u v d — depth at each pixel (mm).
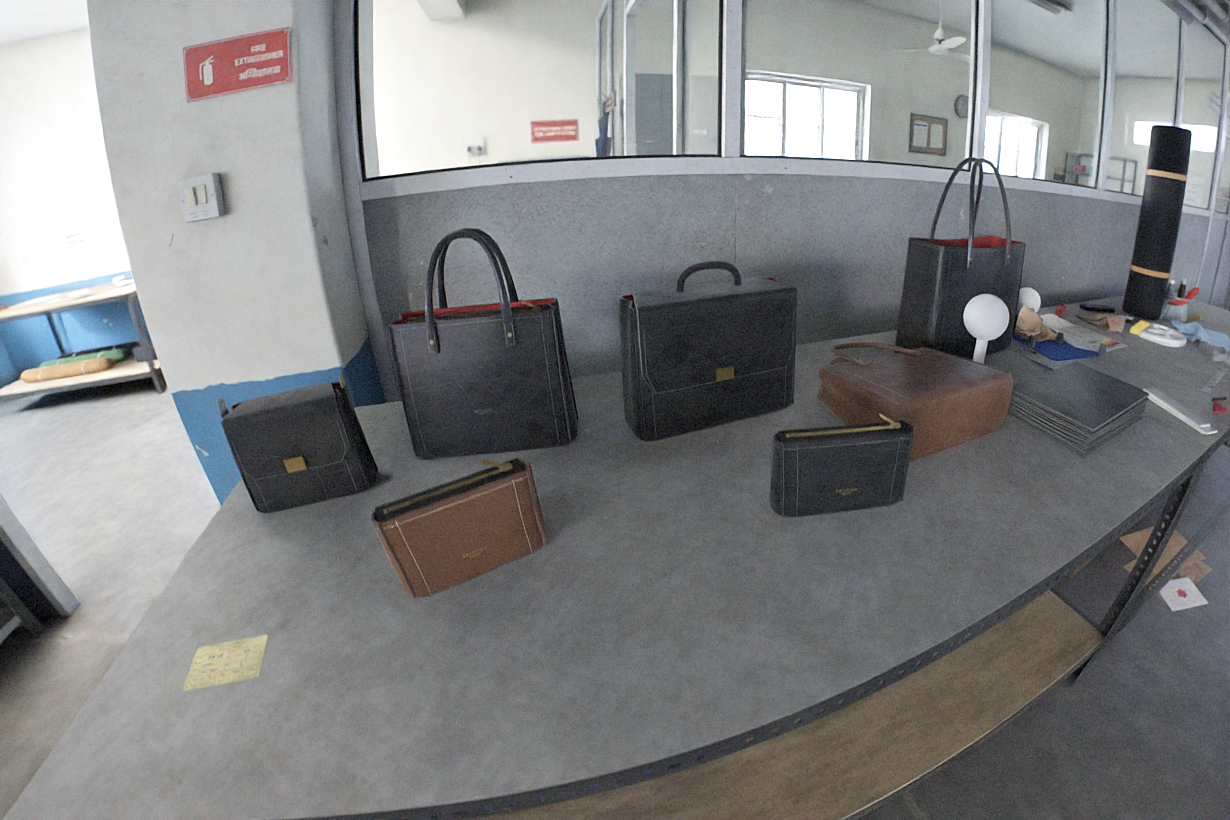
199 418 763
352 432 616
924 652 450
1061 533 595
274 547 496
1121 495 657
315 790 244
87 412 1929
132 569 1035
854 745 810
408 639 420
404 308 1093
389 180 977
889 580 546
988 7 1442
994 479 727
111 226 2346
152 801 179
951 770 869
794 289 875
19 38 1483
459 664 405
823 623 490
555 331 754
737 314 832
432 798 271
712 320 813
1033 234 1902
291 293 800
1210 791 642
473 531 507
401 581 459
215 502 1488
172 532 1261
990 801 778
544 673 413
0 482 1154
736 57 1207
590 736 355
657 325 769
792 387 943
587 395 996
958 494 697
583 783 320
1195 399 955
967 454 799
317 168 796
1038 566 543
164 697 260
